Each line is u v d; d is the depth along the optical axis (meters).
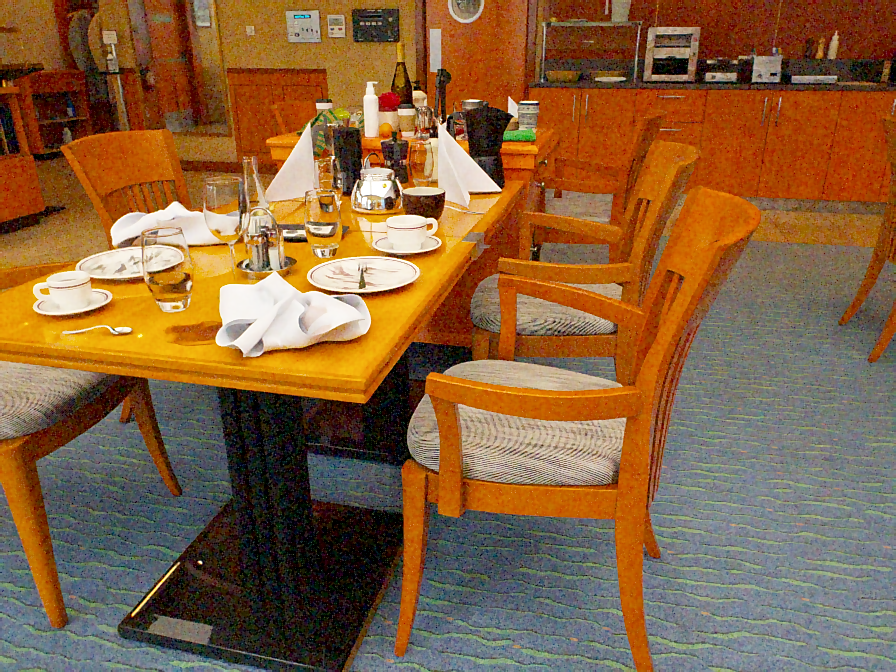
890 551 1.714
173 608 1.475
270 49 6.383
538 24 5.766
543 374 1.527
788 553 1.709
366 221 1.755
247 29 6.354
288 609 1.472
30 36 7.725
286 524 1.482
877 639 1.461
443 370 2.680
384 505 1.893
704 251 0.978
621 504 1.220
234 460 1.442
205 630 1.424
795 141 5.014
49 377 1.519
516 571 1.653
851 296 3.455
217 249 1.517
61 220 5.028
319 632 1.414
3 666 1.404
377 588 1.541
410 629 1.394
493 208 1.891
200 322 1.115
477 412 1.367
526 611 1.536
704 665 1.401
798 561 1.682
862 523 1.815
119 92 6.778
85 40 8.107
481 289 2.076
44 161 7.641
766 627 1.492
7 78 4.969
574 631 1.483
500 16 5.861
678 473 2.030
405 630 1.394
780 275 3.774
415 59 6.107
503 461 1.227
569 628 1.491
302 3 6.159
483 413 1.362
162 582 1.555
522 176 2.300
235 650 1.386
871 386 2.543
